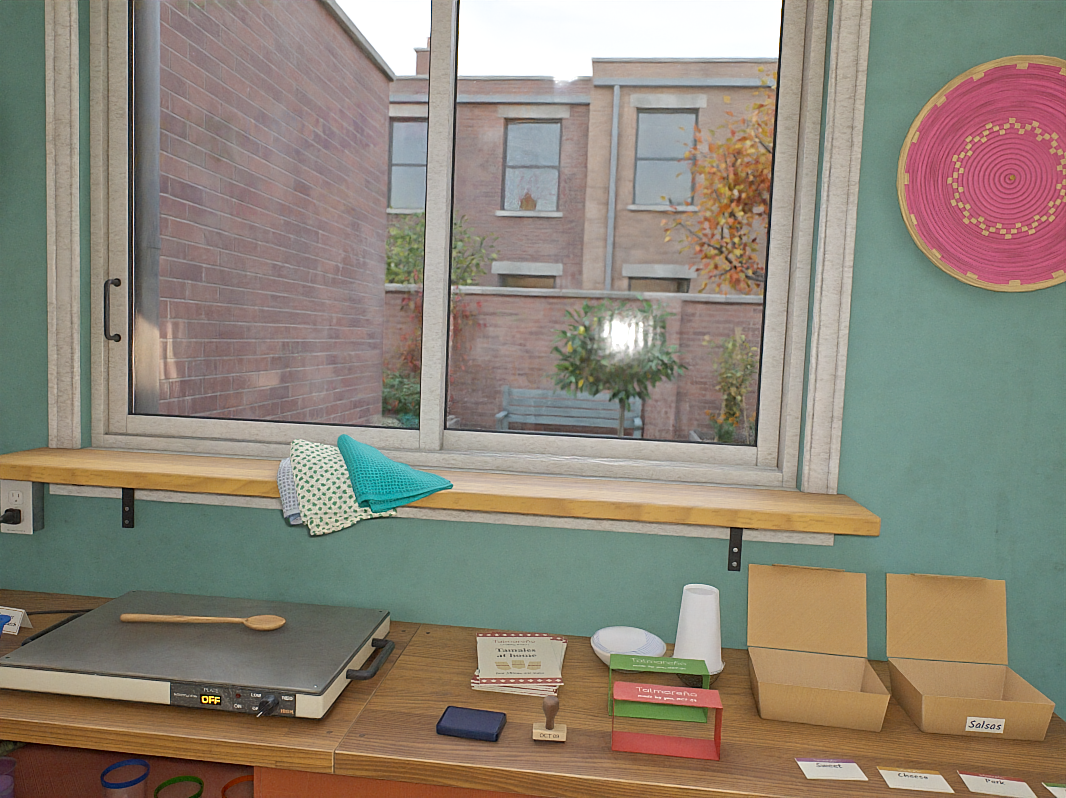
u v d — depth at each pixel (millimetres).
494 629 1544
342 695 1240
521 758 1076
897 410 1436
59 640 1272
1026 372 1406
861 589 1339
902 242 1414
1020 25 1366
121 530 1629
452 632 1520
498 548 1541
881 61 1396
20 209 1603
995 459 1423
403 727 1147
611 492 1380
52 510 1644
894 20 1389
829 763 1092
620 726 1176
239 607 1453
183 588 1623
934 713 1185
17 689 1185
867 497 1454
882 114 1402
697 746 1123
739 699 1281
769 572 1368
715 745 1125
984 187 1384
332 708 1196
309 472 1317
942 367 1422
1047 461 1413
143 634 1310
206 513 1605
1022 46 1368
